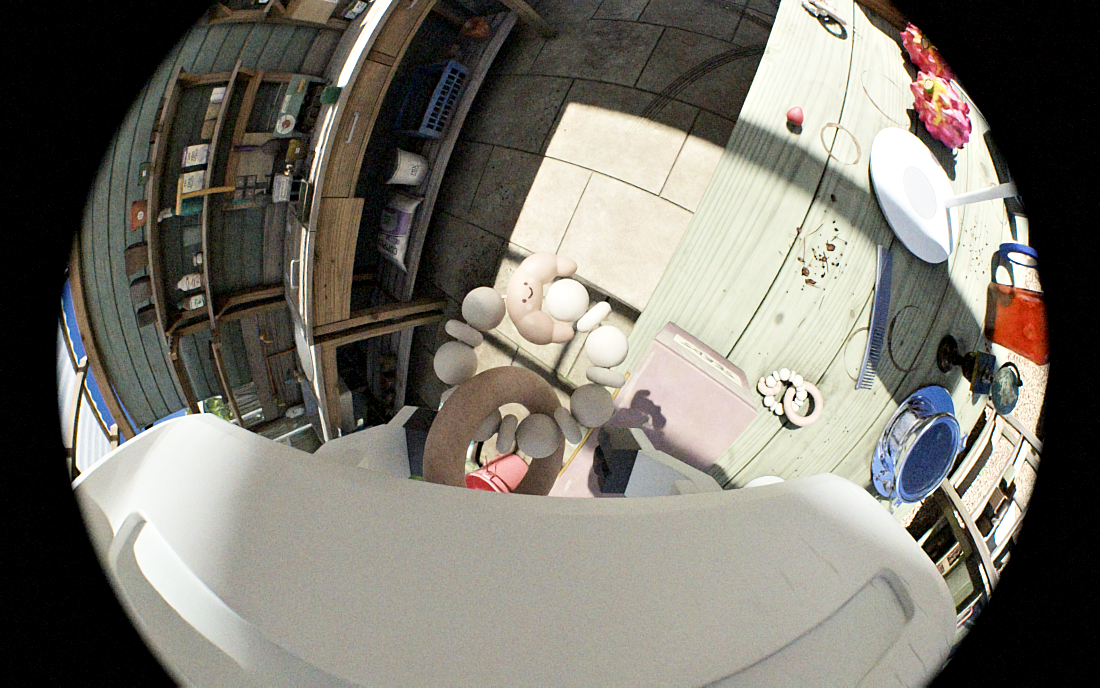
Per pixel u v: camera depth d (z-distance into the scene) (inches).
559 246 47.61
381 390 70.33
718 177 10.70
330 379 46.33
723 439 9.49
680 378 9.82
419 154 45.79
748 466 13.69
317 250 31.52
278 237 36.42
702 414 9.71
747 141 9.20
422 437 3.07
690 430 10.10
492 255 54.67
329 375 45.69
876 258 7.29
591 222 43.37
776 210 9.76
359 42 14.98
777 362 11.75
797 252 9.83
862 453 9.55
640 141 35.13
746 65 20.99
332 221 31.01
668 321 14.21
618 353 3.60
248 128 17.47
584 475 13.23
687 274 13.05
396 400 72.82
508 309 3.71
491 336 60.29
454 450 2.72
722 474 14.63
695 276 12.87
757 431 13.05
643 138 34.73
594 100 35.62
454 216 57.21
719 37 20.26
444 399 3.44
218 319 29.94
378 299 65.67
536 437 3.43
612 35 28.33
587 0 25.52
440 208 58.38
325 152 22.56
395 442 2.89
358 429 57.89
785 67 5.90
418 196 47.84
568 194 43.73
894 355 7.72
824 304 9.71
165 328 16.82
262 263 36.72
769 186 9.53
